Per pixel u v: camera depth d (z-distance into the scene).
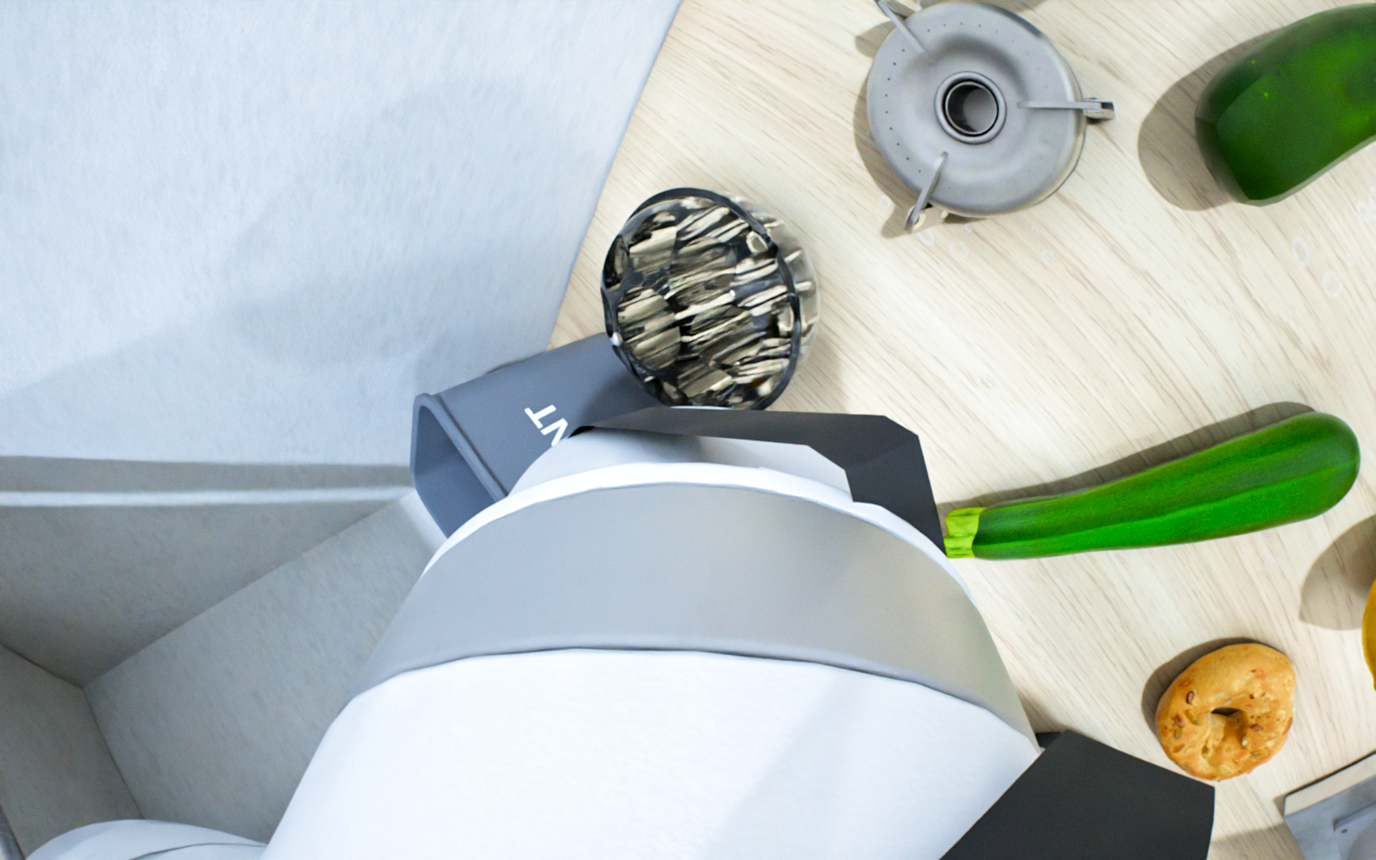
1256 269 0.140
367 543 0.432
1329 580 0.143
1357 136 0.072
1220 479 0.154
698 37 0.255
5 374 0.116
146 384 0.189
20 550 0.157
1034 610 0.265
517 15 0.202
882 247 0.248
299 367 0.269
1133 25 0.133
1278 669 0.157
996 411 0.243
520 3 0.197
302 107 0.166
